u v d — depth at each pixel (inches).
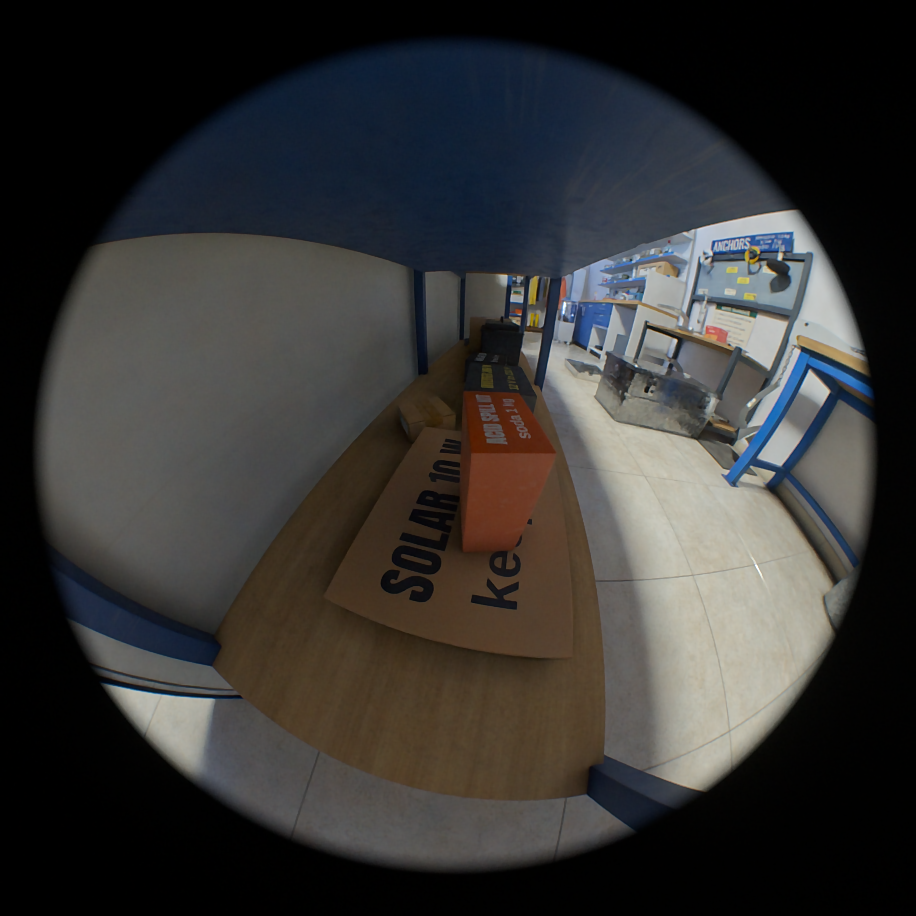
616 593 15.06
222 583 8.05
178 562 5.47
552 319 28.40
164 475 5.24
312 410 16.40
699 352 49.15
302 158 2.03
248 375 9.75
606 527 21.17
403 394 31.32
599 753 3.03
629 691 7.99
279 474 13.59
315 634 7.83
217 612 7.11
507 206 6.55
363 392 23.96
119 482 2.89
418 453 16.71
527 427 7.35
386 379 28.99
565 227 7.68
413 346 36.22
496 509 7.96
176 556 5.43
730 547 15.27
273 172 2.07
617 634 12.07
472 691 6.43
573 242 9.59
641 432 39.01
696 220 2.50
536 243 11.41
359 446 20.91
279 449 13.40
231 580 8.77
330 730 4.18
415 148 2.73
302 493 16.25
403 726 4.96
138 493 3.81
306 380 15.01
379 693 6.09
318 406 17.06
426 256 17.51
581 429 38.48
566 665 6.97
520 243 12.00
